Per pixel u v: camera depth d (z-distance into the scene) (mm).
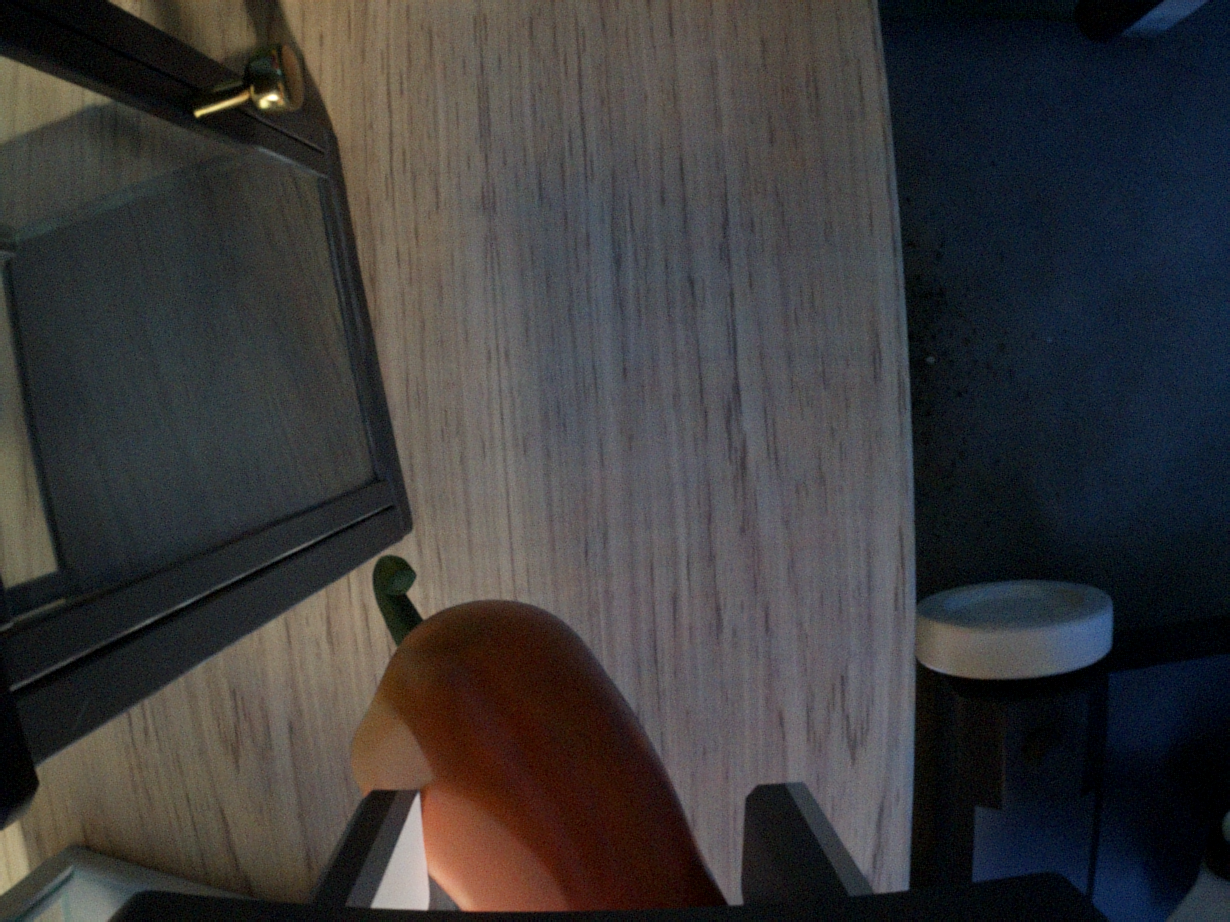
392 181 302
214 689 322
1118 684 916
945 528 1086
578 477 305
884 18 1040
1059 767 849
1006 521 1079
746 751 309
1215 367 1041
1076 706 879
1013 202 1047
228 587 187
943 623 947
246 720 322
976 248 1055
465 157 299
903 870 308
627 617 308
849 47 287
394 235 303
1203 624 1010
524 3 294
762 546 303
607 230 298
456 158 300
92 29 161
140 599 154
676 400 301
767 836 138
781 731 307
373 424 289
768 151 292
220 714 323
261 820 326
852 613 302
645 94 293
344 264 288
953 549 1087
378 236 304
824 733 306
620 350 301
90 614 139
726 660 307
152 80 184
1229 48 1002
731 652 306
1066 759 847
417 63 298
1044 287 1052
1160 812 923
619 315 300
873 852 308
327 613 316
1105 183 1035
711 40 290
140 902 89
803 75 289
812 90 289
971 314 1063
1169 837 925
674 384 300
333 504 247
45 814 335
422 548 311
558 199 298
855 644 303
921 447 1080
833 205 292
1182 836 923
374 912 91
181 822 329
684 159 294
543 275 301
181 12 303
